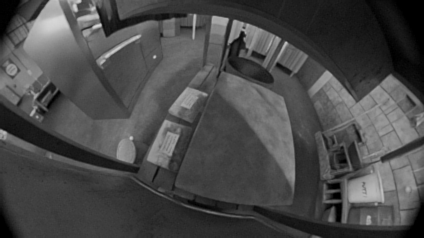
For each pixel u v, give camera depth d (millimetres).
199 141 163
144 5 54
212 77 636
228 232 152
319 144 745
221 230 159
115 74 404
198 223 176
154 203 198
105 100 417
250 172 146
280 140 187
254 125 196
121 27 101
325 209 364
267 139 183
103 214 54
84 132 477
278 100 262
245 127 190
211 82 604
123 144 376
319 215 346
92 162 107
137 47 548
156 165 323
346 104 528
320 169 617
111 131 562
